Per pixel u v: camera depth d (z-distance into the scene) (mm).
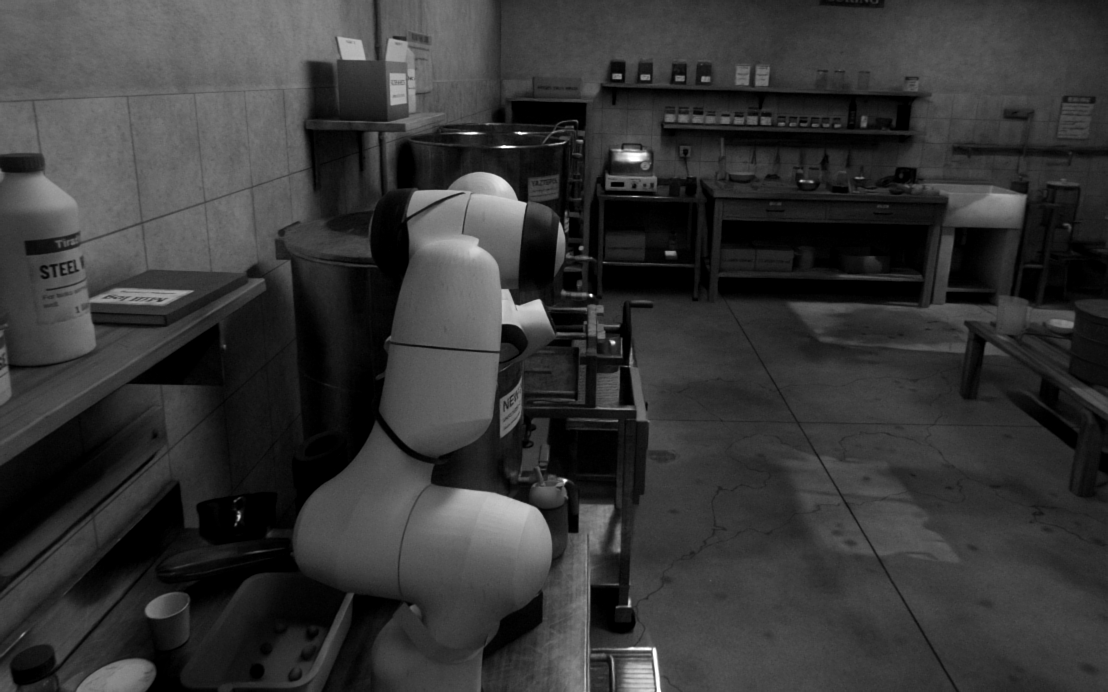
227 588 1163
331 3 2047
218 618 1002
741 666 2167
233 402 1527
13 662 736
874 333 5103
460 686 741
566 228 3528
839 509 2981
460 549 687
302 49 1847
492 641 1043
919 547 2751
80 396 761
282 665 1011
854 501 3042
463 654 718
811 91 5770
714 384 4167
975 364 4024
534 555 699
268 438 1702
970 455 3451
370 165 2443
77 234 838
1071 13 5898
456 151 2600
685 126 5812
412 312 727
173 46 1278
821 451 3446
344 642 1060
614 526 2529
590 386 2091
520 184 2661
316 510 723
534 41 5860
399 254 805
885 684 2117
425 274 734
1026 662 2214
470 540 689
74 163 1038
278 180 1722
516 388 1631
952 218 5642
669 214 6199
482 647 732
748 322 5253
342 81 1868
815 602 2443
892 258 6294
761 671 2151
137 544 1174
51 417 720
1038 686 2126
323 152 2009
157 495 1247
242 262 1552
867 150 6111
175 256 1299
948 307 5756
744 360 4538
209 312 1021
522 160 2646
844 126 6062
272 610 1095
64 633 1012
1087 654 2253
